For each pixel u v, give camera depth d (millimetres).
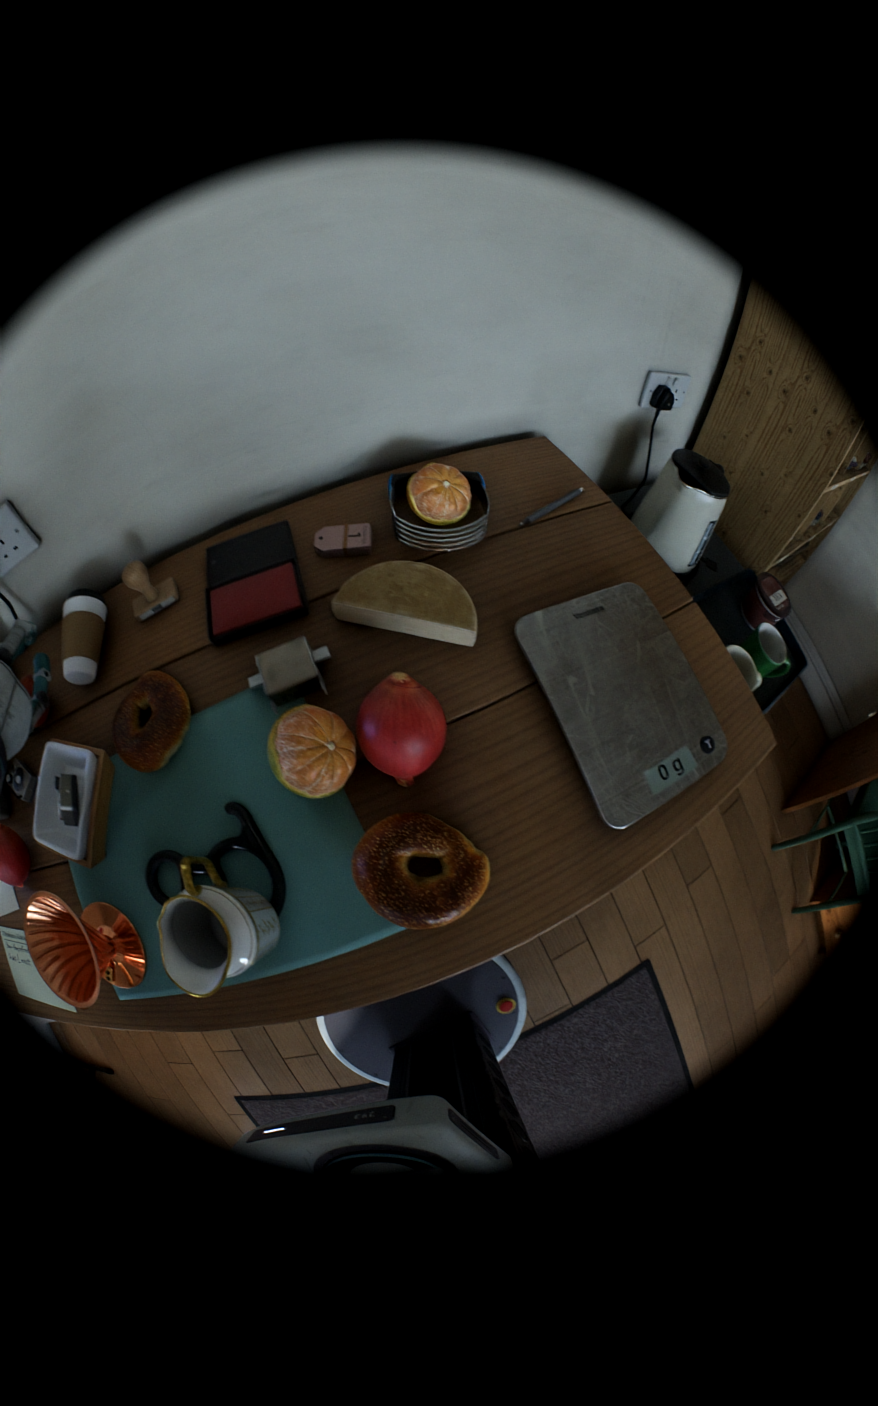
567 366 471
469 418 517
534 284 334
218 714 380
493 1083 381
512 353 432
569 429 594
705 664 378
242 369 337
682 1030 709
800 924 773
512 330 398
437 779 346
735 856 996
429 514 442
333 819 333
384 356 390
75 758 320
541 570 438
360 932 289
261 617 410
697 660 381
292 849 322
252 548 468
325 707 379
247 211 170
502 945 277
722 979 775
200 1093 667
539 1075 727
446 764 351
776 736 1169
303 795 305
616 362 478
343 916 295
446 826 308
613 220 227
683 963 853
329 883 309
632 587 403
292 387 384
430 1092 411
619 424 613
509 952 968
